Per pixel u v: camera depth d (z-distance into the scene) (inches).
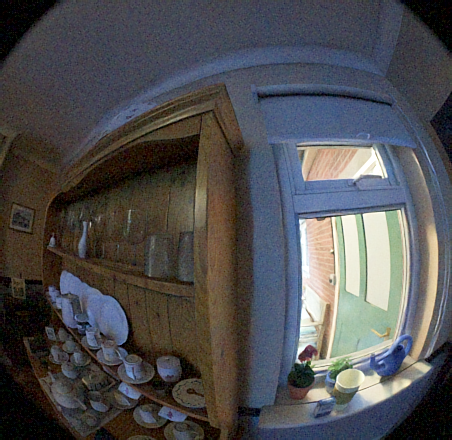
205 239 7.94
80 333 11.54
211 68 24.70
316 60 19.00
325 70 18.20
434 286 6.46
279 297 13.23
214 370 6.17
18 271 20.74
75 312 13.74
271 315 12.95
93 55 12.51
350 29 8.50
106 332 14.48
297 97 17.26
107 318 15.66
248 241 15.36
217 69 24.61
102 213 21.36
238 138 15.17
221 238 10.21
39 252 36.28
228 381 7.87
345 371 8.24
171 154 17.21
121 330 14.77
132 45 14.93
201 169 9.03
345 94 14.68
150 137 11.57
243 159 17.66
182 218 16.40
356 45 11.75
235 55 22.02
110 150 13.09
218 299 8.51
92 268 12.47
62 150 39.11
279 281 13.63
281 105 17.43
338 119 14.78
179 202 16.98
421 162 10.22
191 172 17.52
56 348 9.19
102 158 13.82
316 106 16.03
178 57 21.42
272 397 9.47
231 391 8.05
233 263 12.73
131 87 26.35
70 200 28.20
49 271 20.45
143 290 15.77
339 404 4.77
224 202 11.61
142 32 12.64
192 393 7.89
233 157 16.50
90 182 21.06
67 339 14.49
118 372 7.82
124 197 20.19
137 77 23.99
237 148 16.47
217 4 9.53
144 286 10.07
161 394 6.82
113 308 16.23
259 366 11.50
